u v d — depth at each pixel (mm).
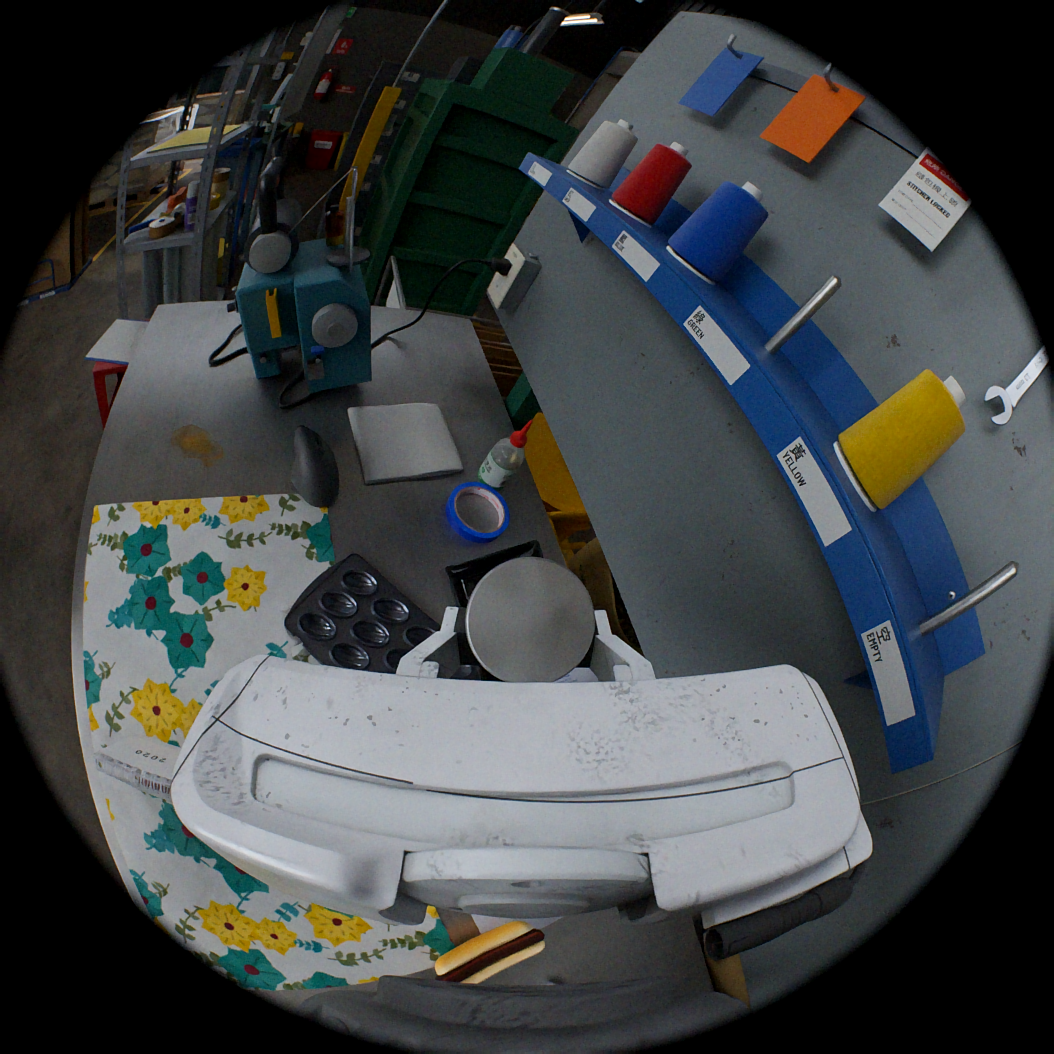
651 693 110
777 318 340
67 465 863
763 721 96
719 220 278
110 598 306
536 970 286
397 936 267
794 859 55
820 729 88
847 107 143
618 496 571
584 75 2973
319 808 74
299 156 3072
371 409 636
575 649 123
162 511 395
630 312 520
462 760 90
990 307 130
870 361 264
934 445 167
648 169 329
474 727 100
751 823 68
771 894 55
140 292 1363
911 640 160
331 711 99
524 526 667
